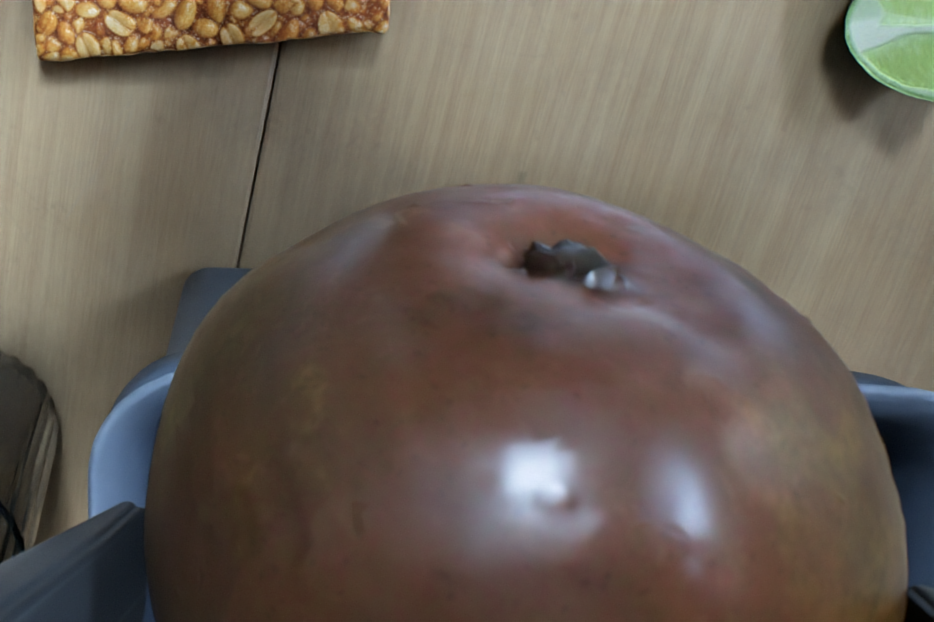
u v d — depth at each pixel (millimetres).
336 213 359
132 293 379
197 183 362
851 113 325
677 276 83
